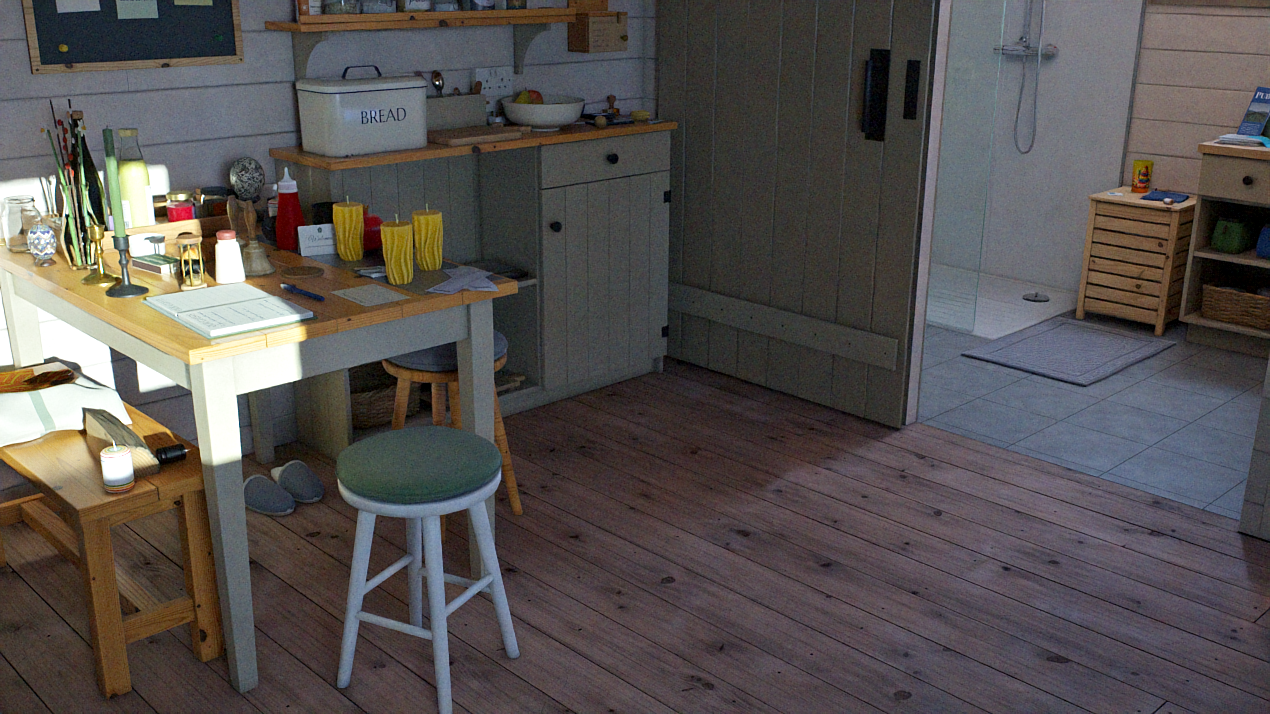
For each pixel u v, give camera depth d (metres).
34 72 3.013
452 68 3.873
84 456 2.492
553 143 3.788
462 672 2.559
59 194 3.135
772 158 4.026
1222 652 2.652
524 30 3.958
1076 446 3.778
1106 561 3.054
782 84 3.933
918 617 2.785
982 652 2.645
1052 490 3.461
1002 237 5.715
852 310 3.921
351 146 3.358
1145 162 5.063
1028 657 2.627
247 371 2.329
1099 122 5.264
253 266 2.705
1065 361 4.570
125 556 3.047
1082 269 5.073
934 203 3.759
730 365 4.366
